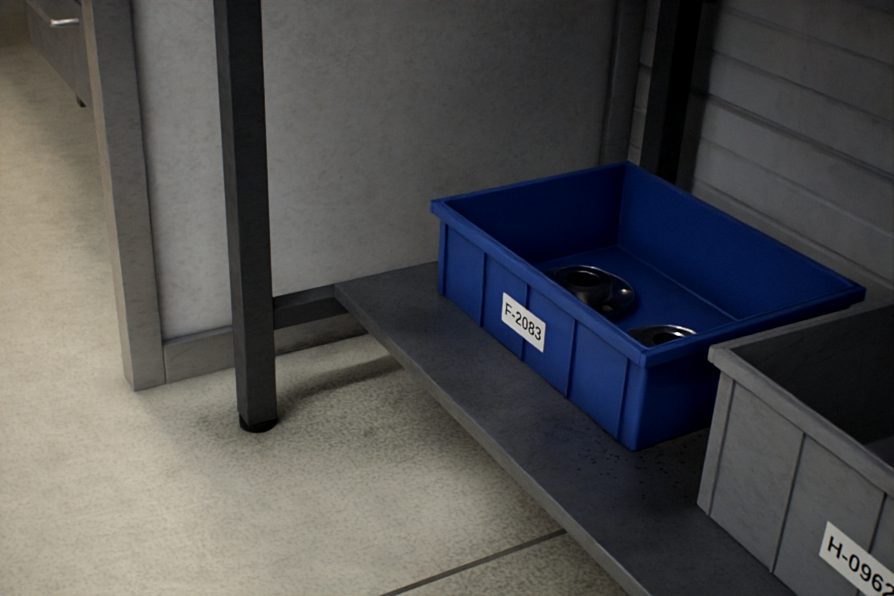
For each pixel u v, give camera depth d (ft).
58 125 7.855
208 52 4.573
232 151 4.203
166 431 4.803
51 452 4.645
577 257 4.950
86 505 4.365
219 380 5.159
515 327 4.158
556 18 5.350
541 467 3.651
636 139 5.819
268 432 4.826
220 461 4.638
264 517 4.346
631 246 4.988
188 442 4.742
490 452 3.800
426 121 5.240
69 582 4.000
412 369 4.194
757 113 5.049
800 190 4.933
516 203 4.667
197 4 4.464
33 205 6.706
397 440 4.813
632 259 4.955
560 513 3.488
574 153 5.772
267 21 4.640
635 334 4.310
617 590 4.076
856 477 2.884
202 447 4.715
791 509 3.127
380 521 4.353
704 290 4.643
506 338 4.260
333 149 5.059
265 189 4.329
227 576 4.058
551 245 4.872
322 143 5.018
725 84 5.183
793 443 3.067
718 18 5.132
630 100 5.748
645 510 3.483
